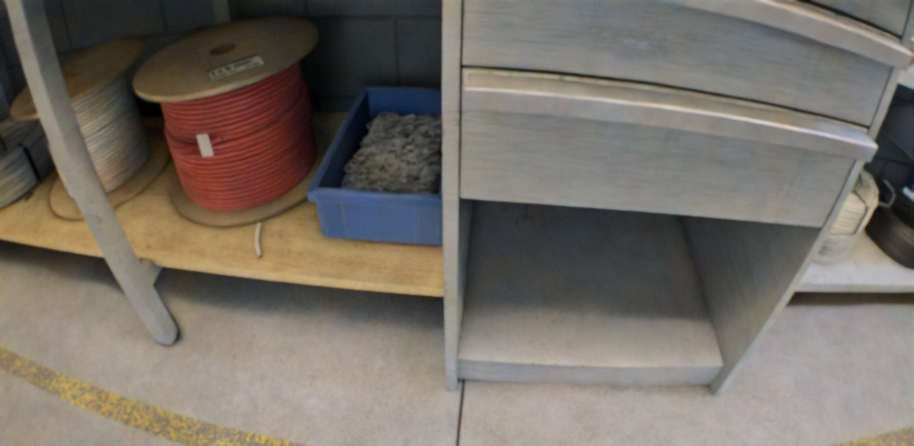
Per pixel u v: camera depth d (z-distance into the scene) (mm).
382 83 1239
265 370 912
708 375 884
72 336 907
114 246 724
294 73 915
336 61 1201
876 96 437
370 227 879
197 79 766
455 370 851
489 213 1175
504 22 450
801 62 432
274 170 935
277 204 961
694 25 428
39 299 973
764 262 749
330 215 867
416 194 820
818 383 884
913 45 602
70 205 946
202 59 836
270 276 847
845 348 948
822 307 1049
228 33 941
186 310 1006
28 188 1003
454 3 440
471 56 476
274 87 855
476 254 1075
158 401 826
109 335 927
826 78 438
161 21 1114
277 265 854
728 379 841
